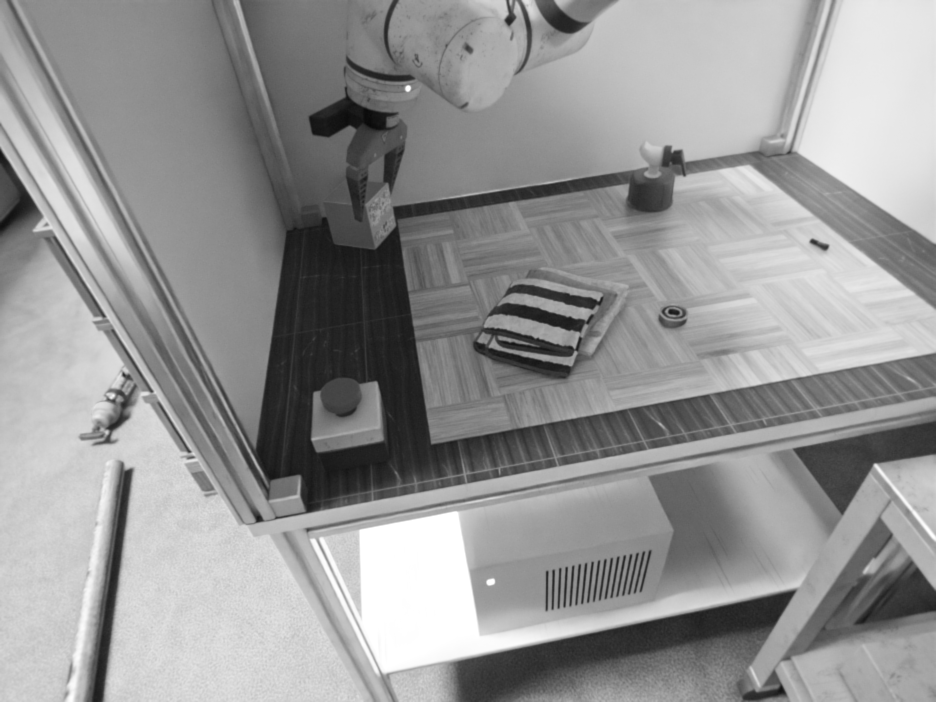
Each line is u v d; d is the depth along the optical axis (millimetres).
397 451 617
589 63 928
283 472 608
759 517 1102
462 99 640
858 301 734
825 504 1111
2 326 2205
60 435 1747
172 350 419
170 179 527
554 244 893
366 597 1049
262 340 735
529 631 981
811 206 916
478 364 705
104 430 1748
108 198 349
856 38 887
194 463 1445
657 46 928
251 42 831
